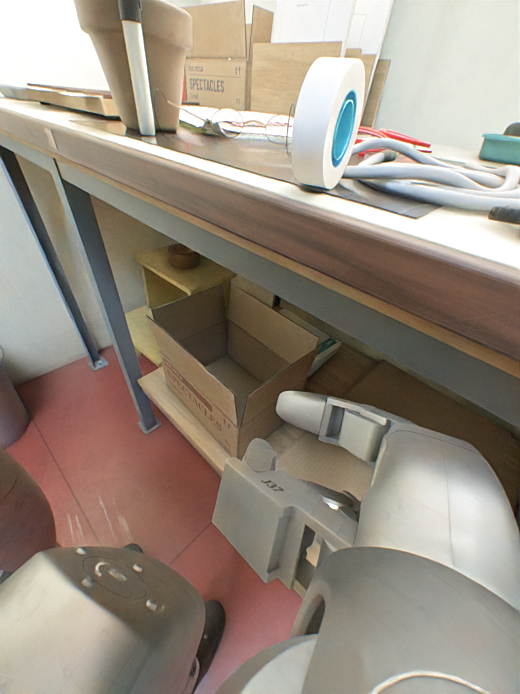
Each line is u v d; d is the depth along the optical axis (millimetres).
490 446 643
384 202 162
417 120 637
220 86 668
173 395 765
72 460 857
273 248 170
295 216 149
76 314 1009
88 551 154
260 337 731
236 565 697
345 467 577
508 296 103
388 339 180
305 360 567
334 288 166
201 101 722
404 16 579
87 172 330
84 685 99
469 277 108
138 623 119
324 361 898
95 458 867
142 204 316
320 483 549
